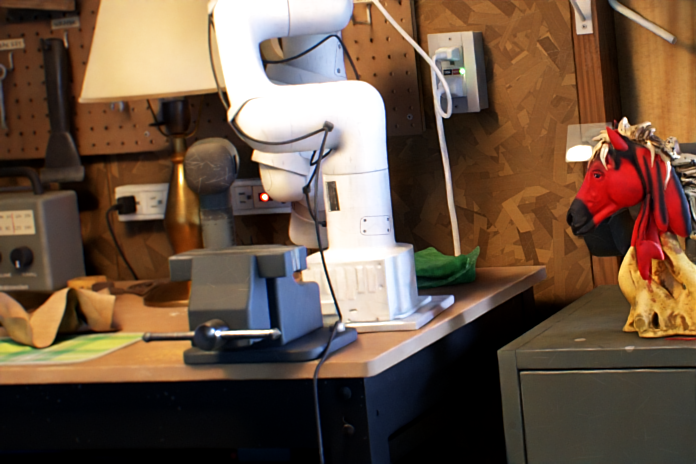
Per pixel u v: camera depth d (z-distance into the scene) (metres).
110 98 2.303
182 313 2.318
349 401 1.924
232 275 1.884
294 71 2.287
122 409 2.018
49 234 2.551
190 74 2.304
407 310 2.084
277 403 1.955
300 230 2.384
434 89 2.402
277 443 1.961
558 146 2.496
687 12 2.500
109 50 2.322
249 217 2.666
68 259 2.589
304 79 2.290
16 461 2.257
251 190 2.625
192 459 2.316
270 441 1.964
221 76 2.326
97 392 2.026
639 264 2.087
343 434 1.931
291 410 1.951
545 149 2.503
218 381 1.975
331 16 2.210
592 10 2.455
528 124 2.506
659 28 2.451
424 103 2.552
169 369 1.966
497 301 2.268
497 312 2.331
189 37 2.316
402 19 2.526
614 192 2.089
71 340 2.167
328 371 1.905
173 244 2.417
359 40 2.546
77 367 2.004
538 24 2.482
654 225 2.086
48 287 2.551
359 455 1.928
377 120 2.092
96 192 2.744
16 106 2.740
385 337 2.014
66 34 2.691
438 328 2.073
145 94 2.288
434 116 2.550
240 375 1.939
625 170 2.084
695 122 2.517
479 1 2.506
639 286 2.095
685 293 2.086
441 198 2.563
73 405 2.038
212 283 1.890
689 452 2.026
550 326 2.211
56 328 2.140
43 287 2.552
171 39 2.307
